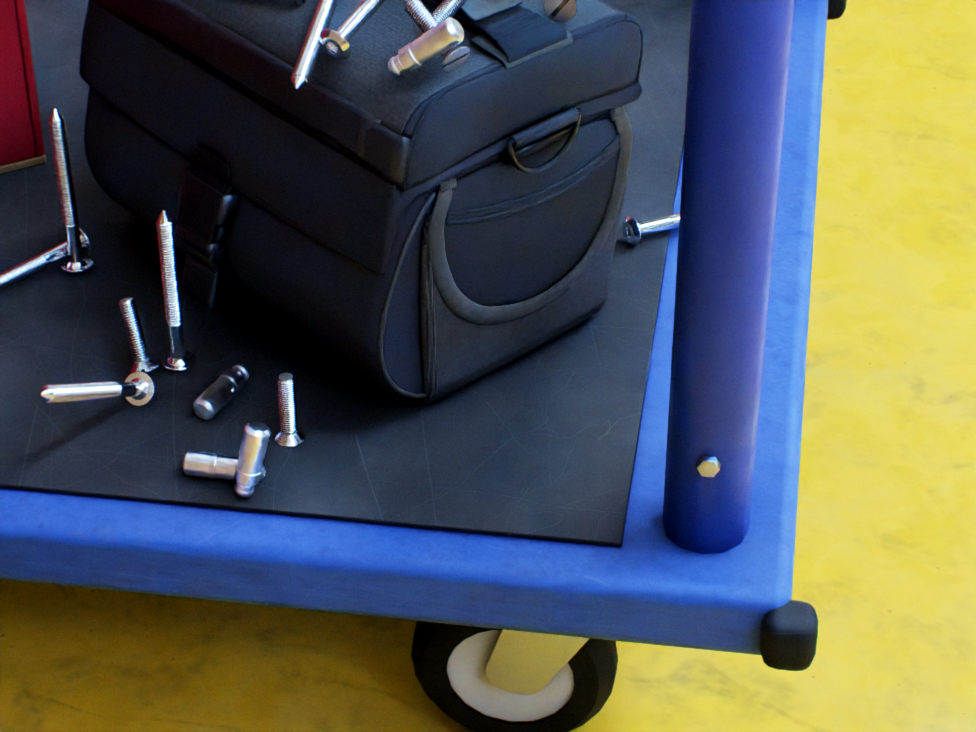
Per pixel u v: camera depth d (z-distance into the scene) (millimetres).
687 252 909
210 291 1087
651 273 1161
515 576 982
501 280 1050
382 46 1004
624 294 1146
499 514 1008
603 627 989
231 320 1128
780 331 1125
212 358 1102
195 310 1135
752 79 852
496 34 998
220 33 1046
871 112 1624
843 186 1544
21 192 1225
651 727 1134
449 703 1108
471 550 993
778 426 1063
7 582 1221
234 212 1066
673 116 1289
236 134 1051
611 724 1135
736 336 922
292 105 1016
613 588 977
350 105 989
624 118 1062
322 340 1056
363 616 1199
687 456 963
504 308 1060
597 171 1064
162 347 1110
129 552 1004
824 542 1247
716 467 957
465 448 1046
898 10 1750
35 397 1077
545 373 1092
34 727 1134
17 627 1193
